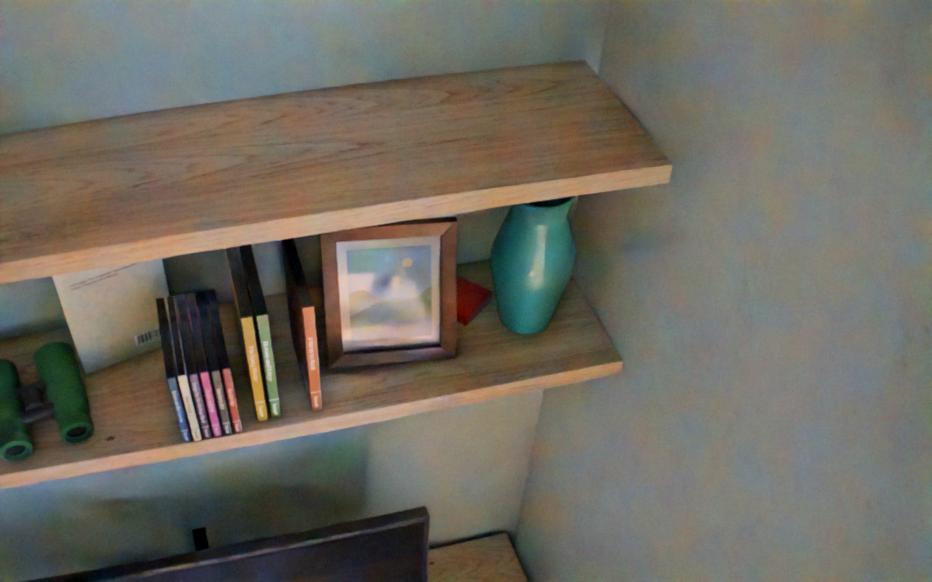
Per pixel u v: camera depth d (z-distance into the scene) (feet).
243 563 4.676
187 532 5.644
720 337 3.531
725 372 3.539
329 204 3.215
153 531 5.543
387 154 3.445
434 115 3.652
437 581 6.283
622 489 4.723
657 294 3.977
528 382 4.160
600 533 5.131
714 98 3.252
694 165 3.481
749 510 3.524
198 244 3.119
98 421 3.863
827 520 3.023
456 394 4.075
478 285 4.489
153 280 3.930
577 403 5.128
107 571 4.502
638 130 3.640
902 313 2.512
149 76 3.515
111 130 3.509
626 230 4.153
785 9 2.749
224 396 3.688
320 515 5.903
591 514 5.218
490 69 3.936
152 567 4.539
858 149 2.567
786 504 3.261
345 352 4.126
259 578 4.819
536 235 3.908
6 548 5.277
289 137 3.505
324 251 3.836
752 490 3.480
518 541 6.768
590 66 4.077
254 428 3.882
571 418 5.260
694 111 3.401
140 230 3.078
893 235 2.492
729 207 3.302
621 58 3.871
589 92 3.834
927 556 2.536
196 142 3.463
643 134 3.620
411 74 3.855
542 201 4.068
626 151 3.527
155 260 3.869
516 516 6.599
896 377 2.580
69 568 5.585
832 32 2.562
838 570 2.994
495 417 5.687
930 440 2.471
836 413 2.893
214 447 3.870
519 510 6.551
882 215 2.522
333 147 3.466
